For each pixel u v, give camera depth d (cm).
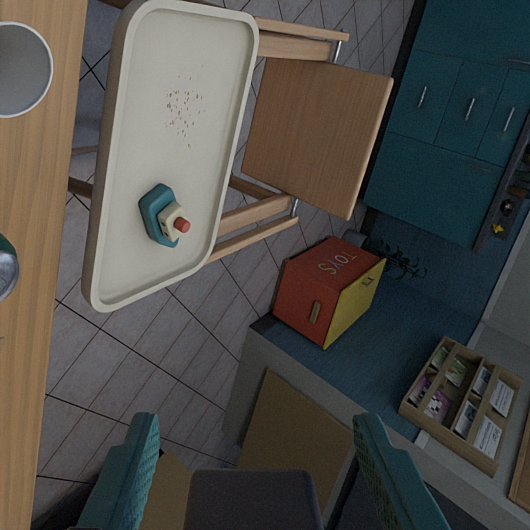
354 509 258.1
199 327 252.0
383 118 345.3
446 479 227.2
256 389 302.5
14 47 40.7
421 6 320.0
